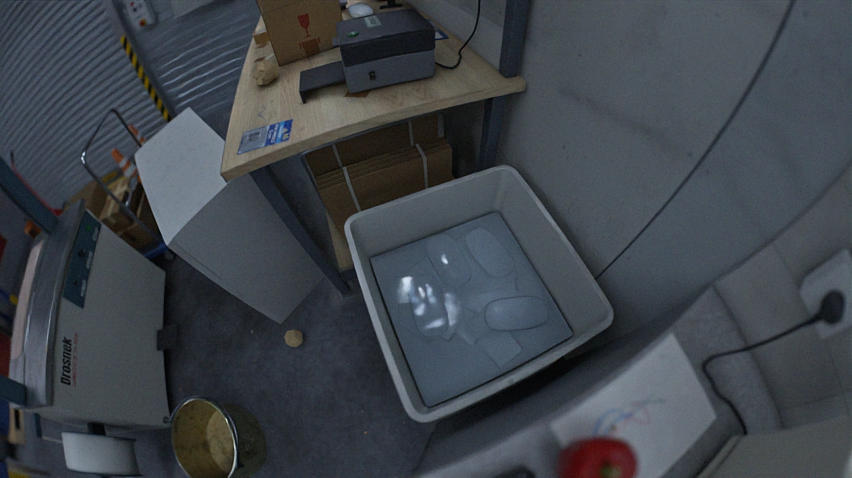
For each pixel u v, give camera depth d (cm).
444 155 107.7
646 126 45.6
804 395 18.8
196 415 84.8
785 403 22.3
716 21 24.6
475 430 46.5
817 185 18.3
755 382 28.0
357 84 67.0
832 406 12.4
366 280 68.9
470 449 32.2
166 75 167.3
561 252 75.6
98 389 49.9
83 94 117.5
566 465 22.7
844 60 9.0
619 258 64.4
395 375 55.8
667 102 39.3
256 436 87.2
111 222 104.2
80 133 135.1
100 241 77.7
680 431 26.8
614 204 61.0
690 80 33.5
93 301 64.7
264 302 107.9
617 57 45.2
